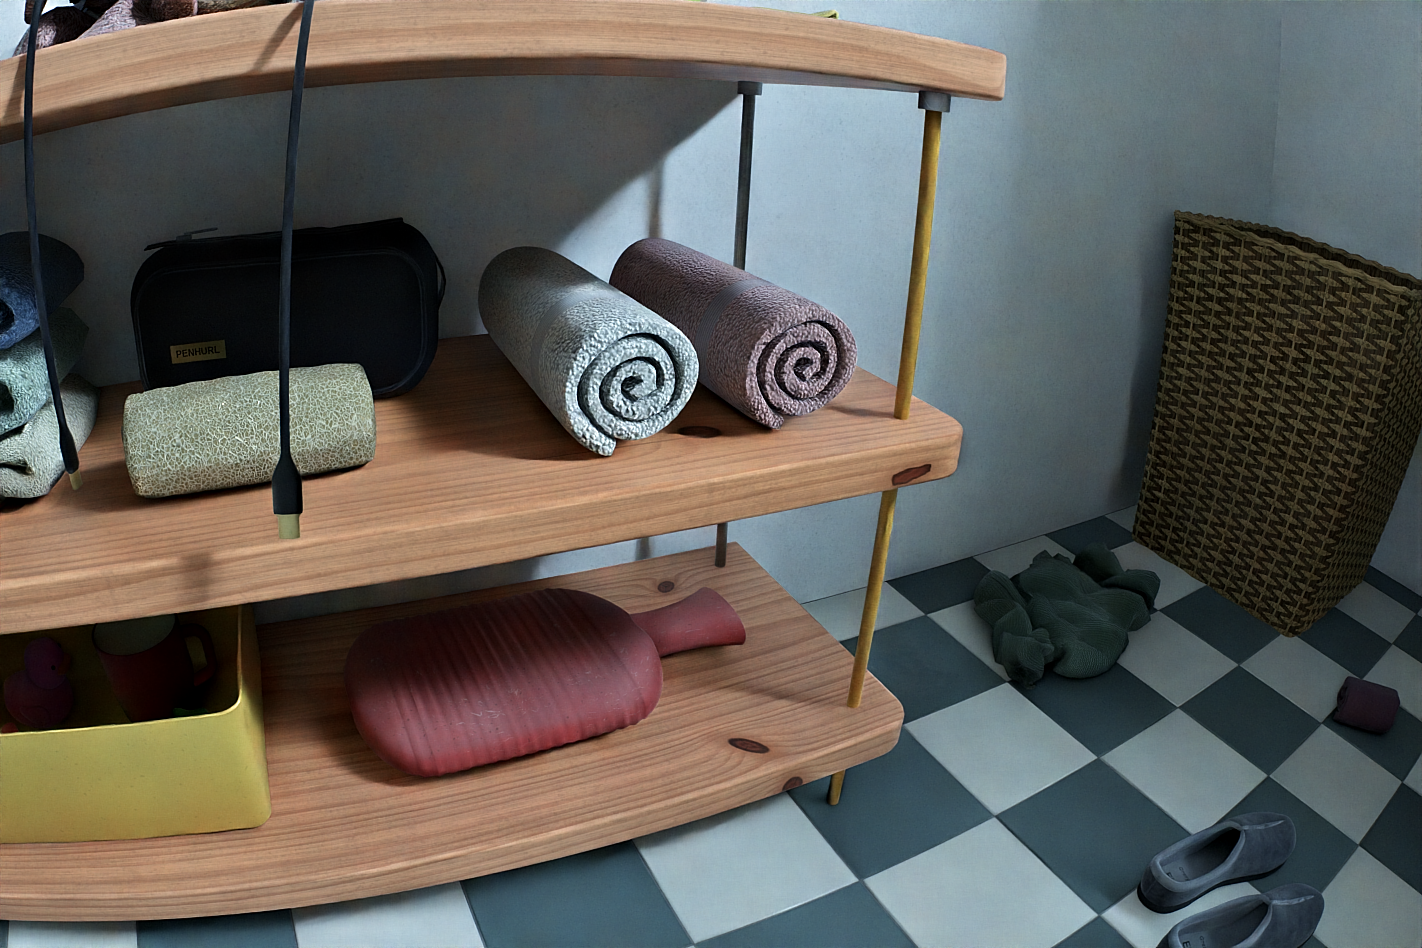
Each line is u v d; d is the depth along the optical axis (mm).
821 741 626
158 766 414
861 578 1051
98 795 399
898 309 919
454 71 467
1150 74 974
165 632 582
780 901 606
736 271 578
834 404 586
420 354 533
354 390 425
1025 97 891
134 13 306
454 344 671
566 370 454
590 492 444
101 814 406
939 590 1057
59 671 495
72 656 561
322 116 585
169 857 427
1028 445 1110
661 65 416
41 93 237
